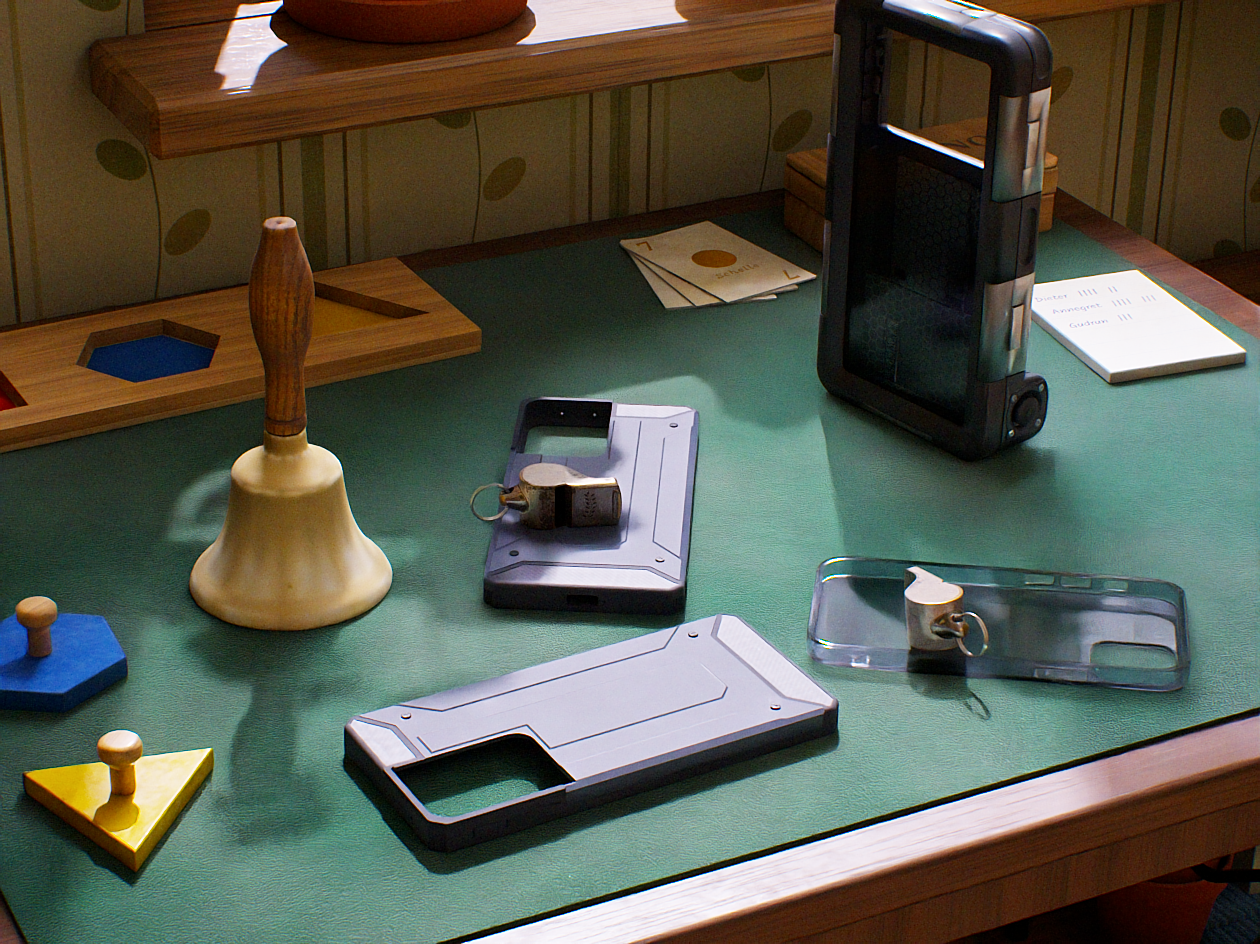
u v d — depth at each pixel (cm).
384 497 121.1
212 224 141.9
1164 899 180.3
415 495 121.3
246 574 111.3
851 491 122.3
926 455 125.5
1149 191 169.8
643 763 100.7
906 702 106.9
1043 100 117.6
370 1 133.1
